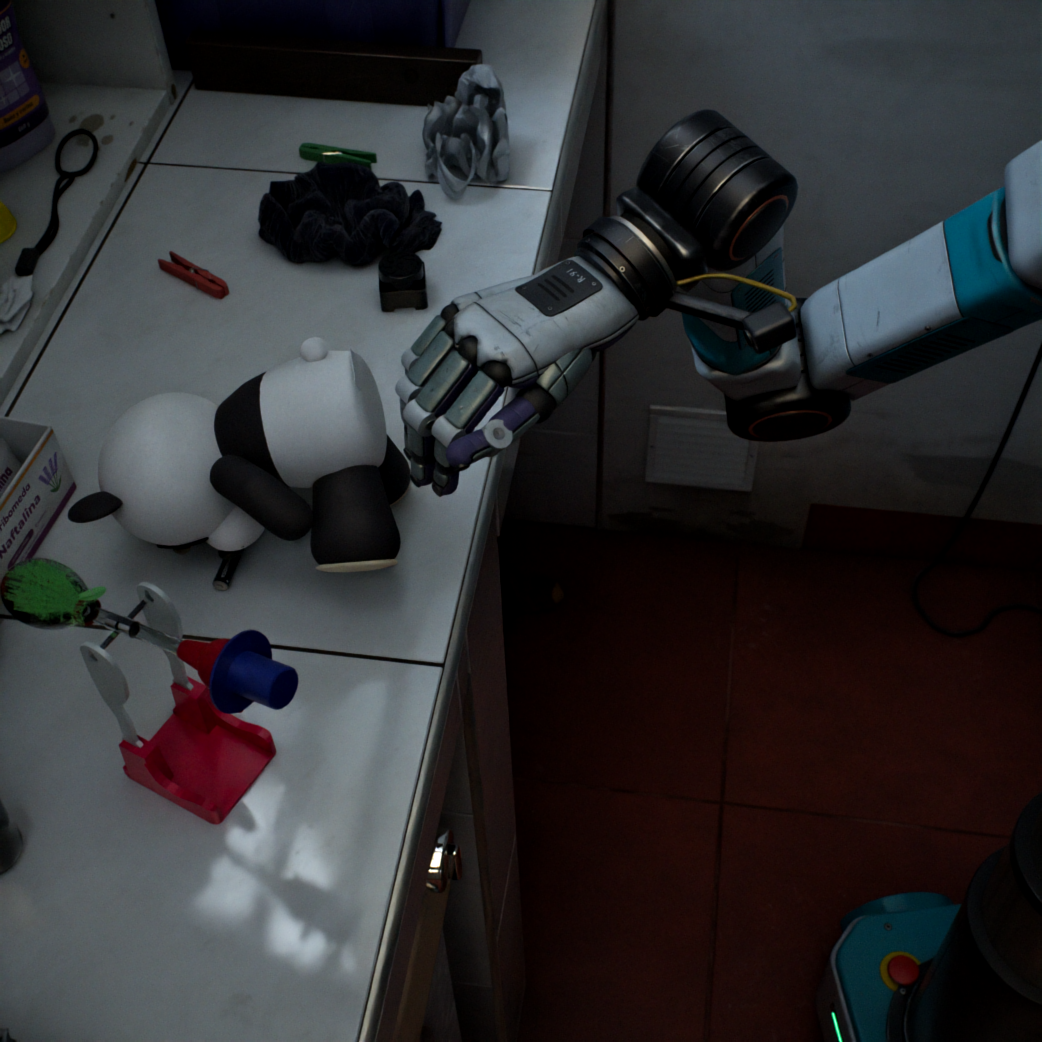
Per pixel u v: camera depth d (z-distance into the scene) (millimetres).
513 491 2146
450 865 958
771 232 803
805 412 1058
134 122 1280
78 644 912
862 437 1941
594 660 2019
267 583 941
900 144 1574
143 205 1225
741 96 1558
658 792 1874
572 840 1831
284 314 1123
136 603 933
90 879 801
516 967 1553
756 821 1842
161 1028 743
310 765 846
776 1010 1675
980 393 1844
